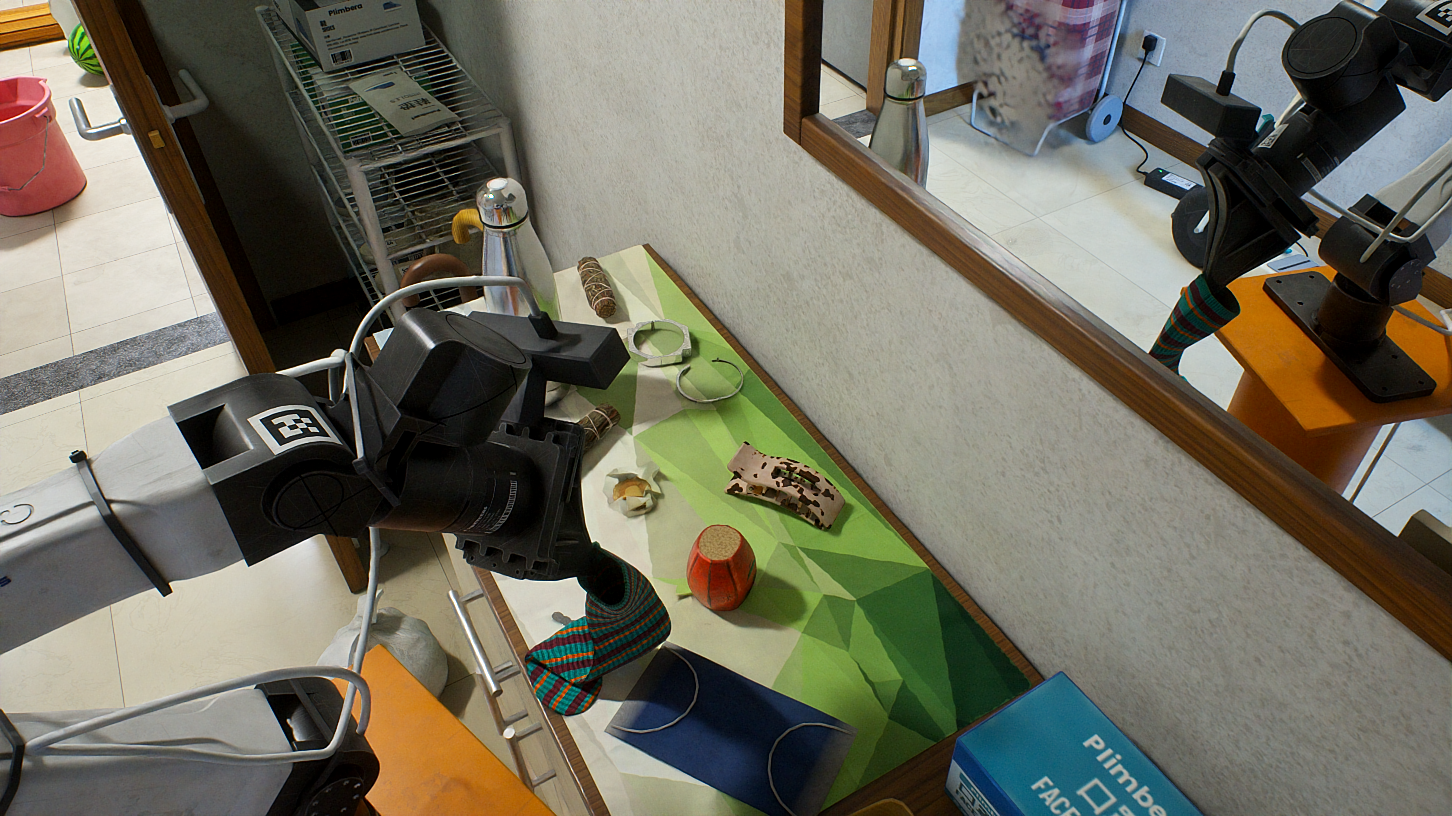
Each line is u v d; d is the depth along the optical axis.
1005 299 0.677
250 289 2.538
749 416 1.042
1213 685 0.660
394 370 0.521
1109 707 0.773
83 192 3.156
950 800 0.745
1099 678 0.771
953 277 0.751
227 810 0.577
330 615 1.983
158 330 2.646
